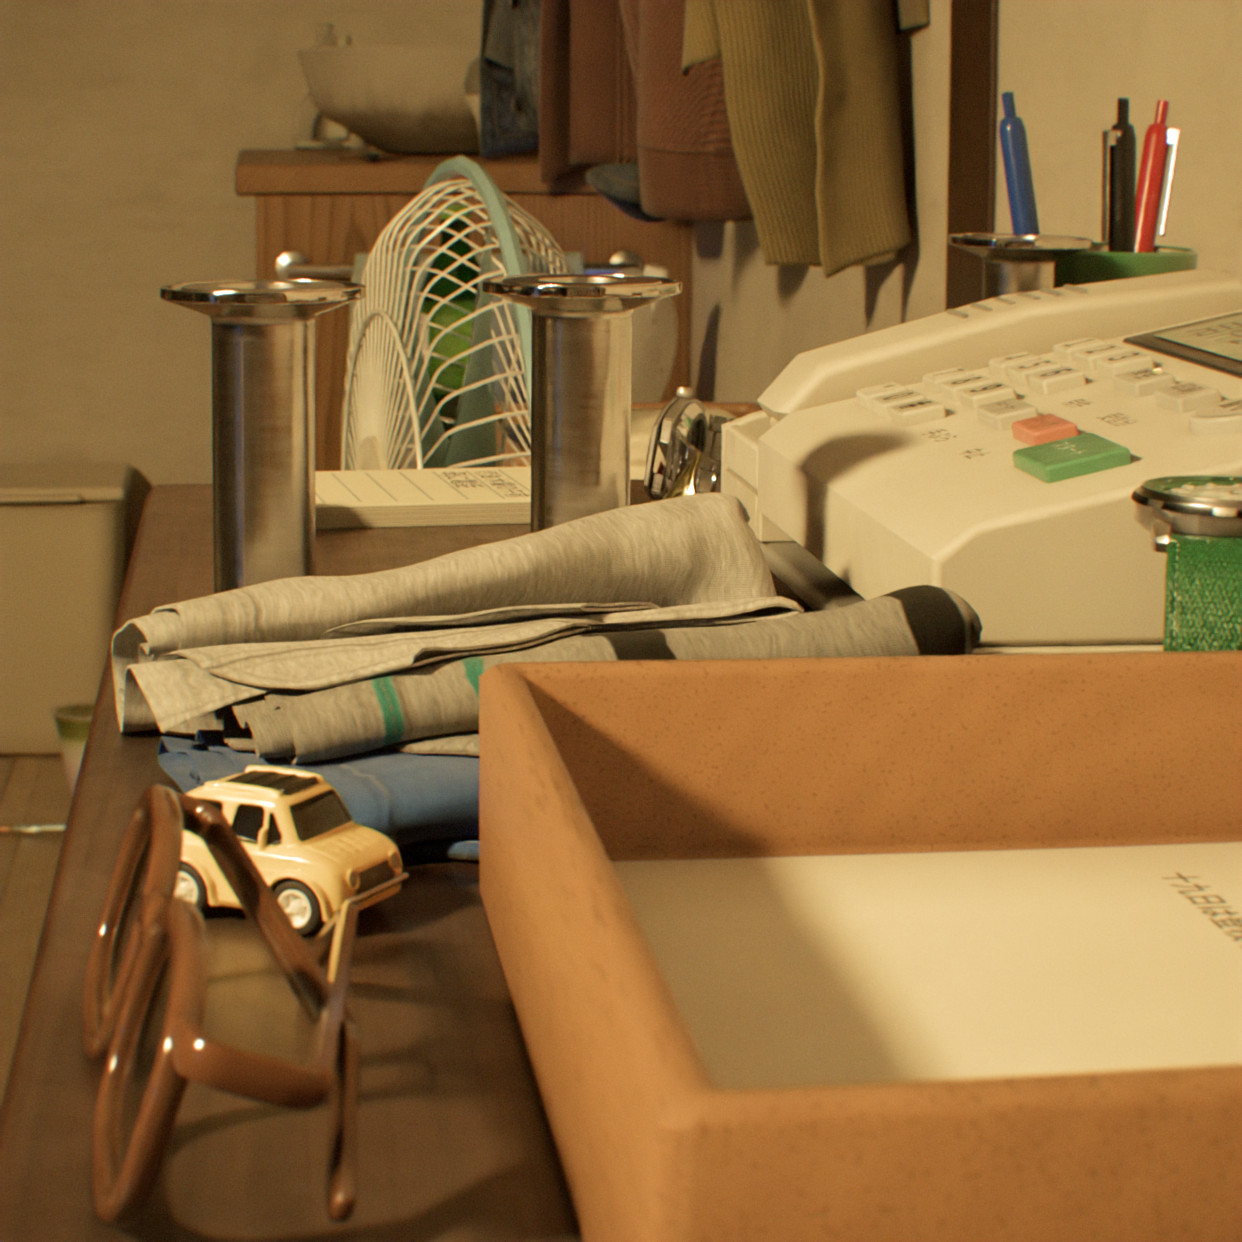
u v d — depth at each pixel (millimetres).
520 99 2412
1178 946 472
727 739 532
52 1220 376
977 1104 303
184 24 3389
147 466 3482
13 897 2723
